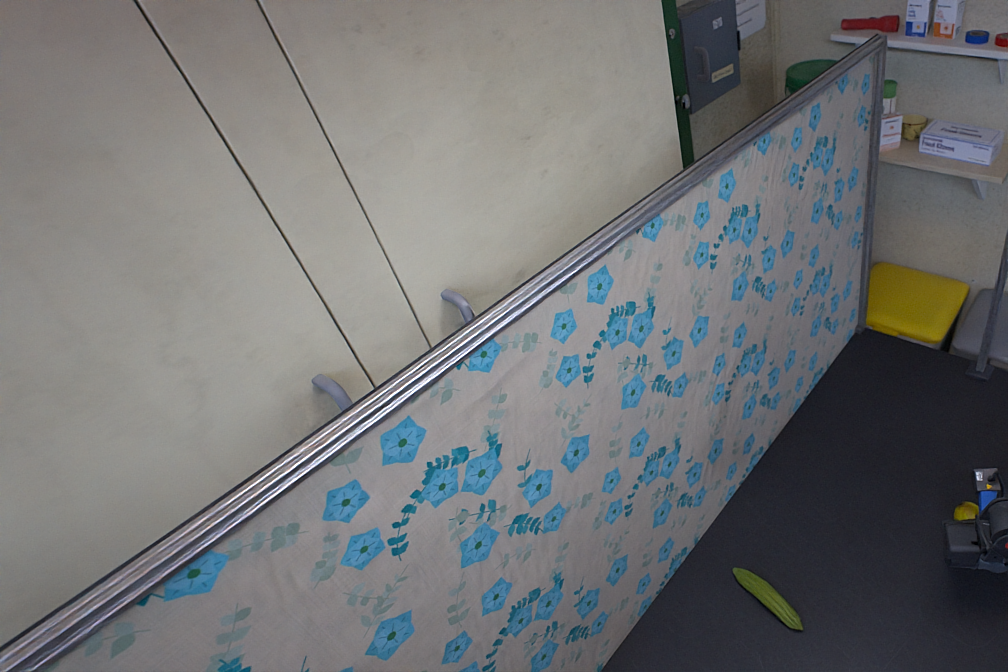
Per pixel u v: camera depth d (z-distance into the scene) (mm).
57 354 526
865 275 1847
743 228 1204
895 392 1775
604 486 1077
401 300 769
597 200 1008
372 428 653
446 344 716
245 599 618
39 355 518
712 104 1979
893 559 1403
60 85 485
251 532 603
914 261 2422
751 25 2023
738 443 1490
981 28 1846
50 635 488
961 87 1969
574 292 872
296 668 688
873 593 1348
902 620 1302
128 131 522
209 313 605
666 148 1116
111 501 586
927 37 1846
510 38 789
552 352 871
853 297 1861
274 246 634
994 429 1656
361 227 701
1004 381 1781
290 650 675
